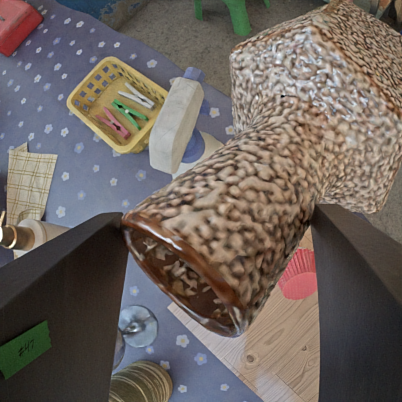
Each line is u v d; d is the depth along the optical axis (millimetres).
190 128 295
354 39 84
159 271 103
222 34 1357
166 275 103
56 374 55
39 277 53
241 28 1281
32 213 587
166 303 504
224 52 1342
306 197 82
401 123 76
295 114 91
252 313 72
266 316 455
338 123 87
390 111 76
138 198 540
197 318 97
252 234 71
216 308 95
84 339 68
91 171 574
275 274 77
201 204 73
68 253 64
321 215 76
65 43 647
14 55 699
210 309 96
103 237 81
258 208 73
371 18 105
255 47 100
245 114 117
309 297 439
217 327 89
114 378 402
